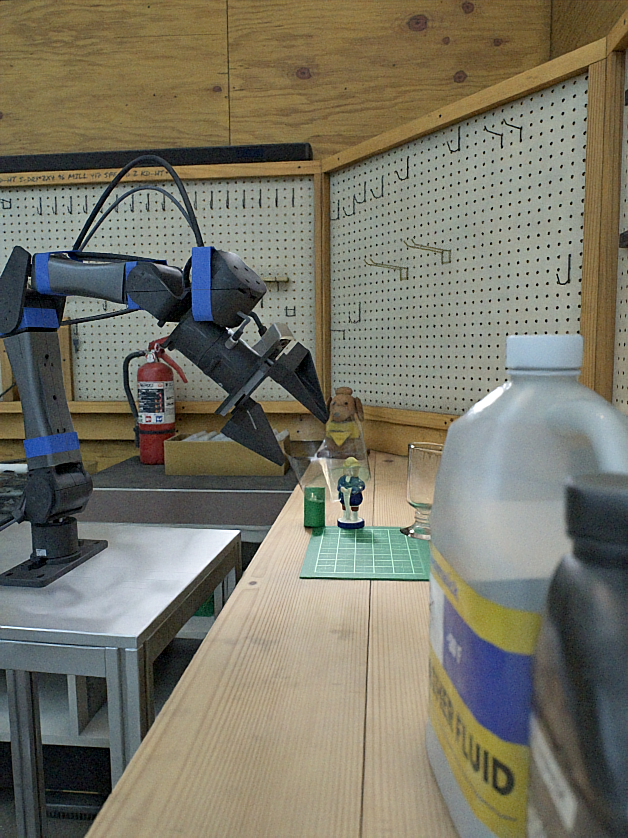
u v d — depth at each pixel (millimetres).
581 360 413
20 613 787
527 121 1355
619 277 1177
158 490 1622
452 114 1495
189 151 1986
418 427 1681
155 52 2048
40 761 1255
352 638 652
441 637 415
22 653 752
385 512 1152
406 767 450
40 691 1950
